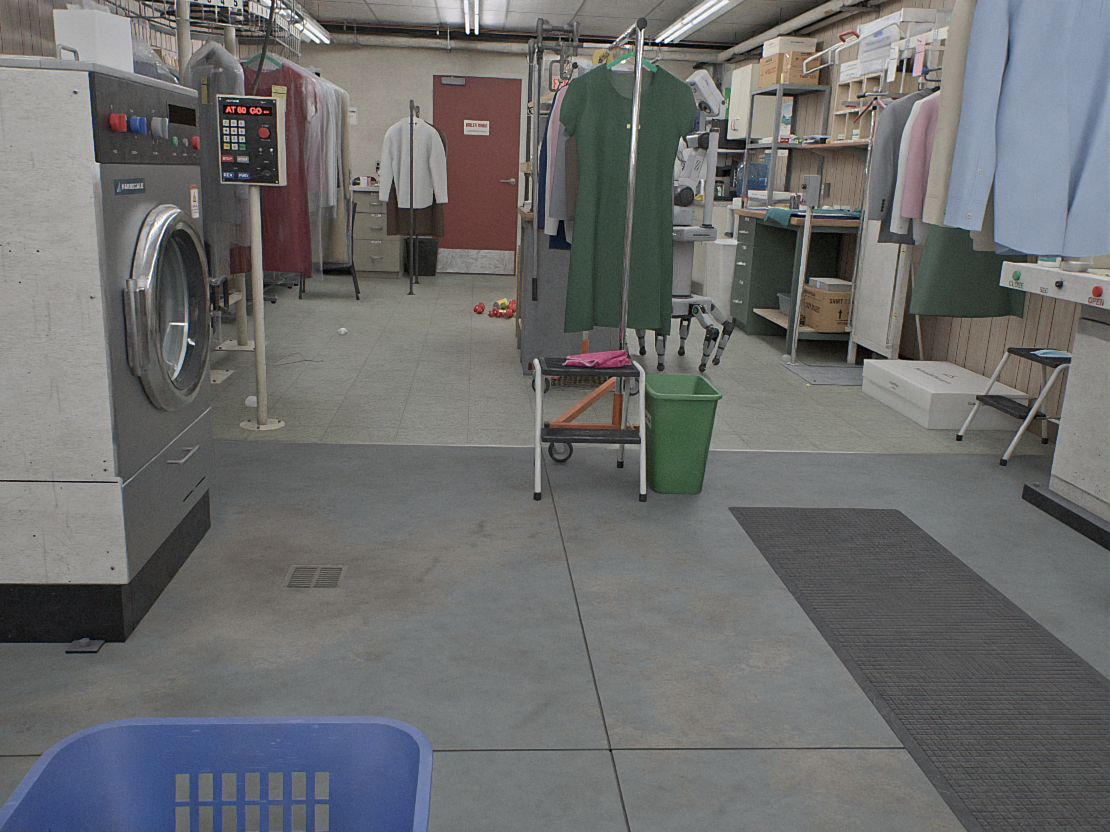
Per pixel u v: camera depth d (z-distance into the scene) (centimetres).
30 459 213.6
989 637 245.6
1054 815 177.0
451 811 171.7
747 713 207.0
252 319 686.8
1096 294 299.0
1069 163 216.5
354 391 483.4
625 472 370.3
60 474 215.0
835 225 592.6
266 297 764.9
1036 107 214.3
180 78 461.8
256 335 402.8
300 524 303.8
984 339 501.2
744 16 820.0
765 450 407.6
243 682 211.1
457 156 1003.3
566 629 241.4
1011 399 454.6
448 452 386.7
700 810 174.8
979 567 292.1
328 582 263.4
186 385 249.9
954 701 214.4
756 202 829.9
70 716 196.0
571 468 372.5
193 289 261.6
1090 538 319.0
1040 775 188.8
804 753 193.5
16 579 220.3
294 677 213.9
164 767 141.6
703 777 184.4
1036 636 247.3
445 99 988.4
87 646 222.2
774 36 791.9
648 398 349.6
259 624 237.5
